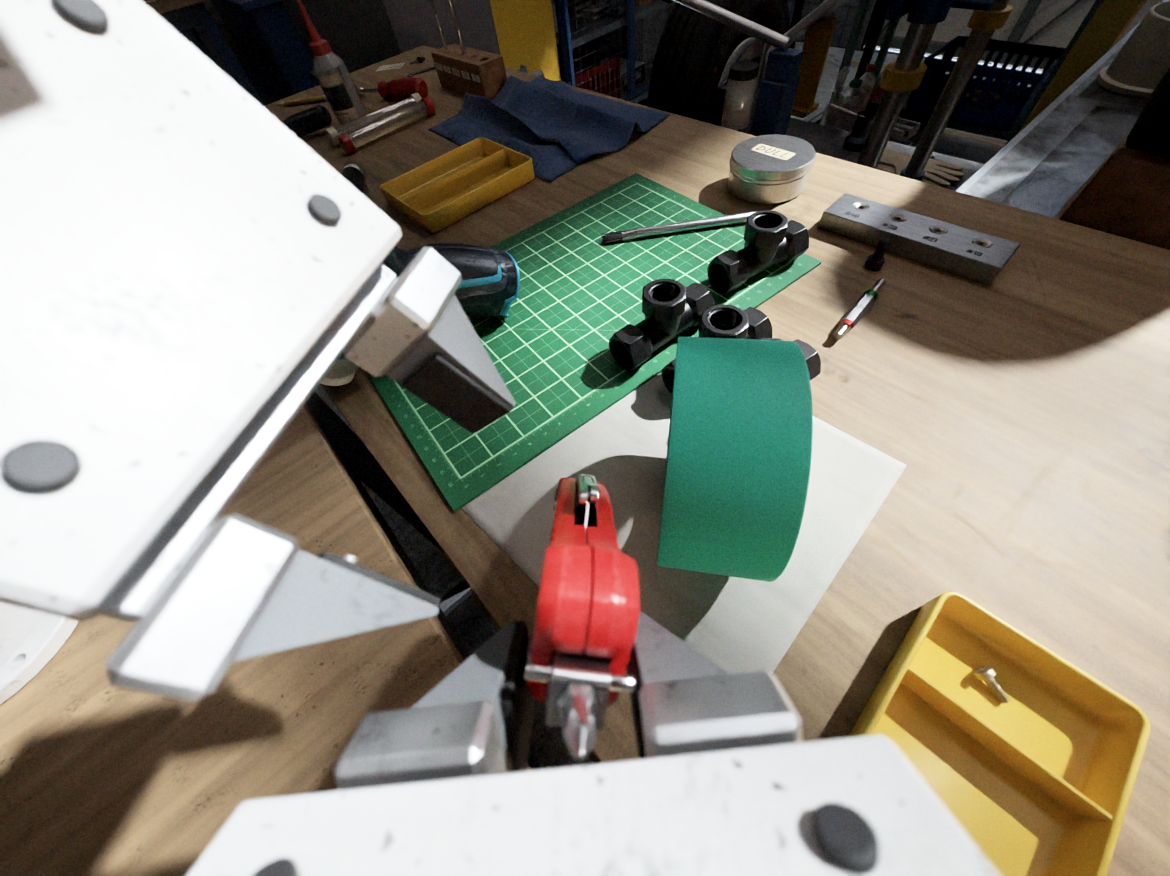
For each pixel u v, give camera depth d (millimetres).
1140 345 287
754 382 164
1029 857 163
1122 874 159
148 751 232
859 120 1230
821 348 316
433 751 66
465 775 65
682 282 371
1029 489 242
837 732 192
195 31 1552
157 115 71
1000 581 218
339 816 55
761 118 652
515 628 103
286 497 314
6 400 51
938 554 229
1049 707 187
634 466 279
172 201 69
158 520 57
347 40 1061
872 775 52
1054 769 176
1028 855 163
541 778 56
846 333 322
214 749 229
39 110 60
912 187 416
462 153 539
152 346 62
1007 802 172
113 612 60
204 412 64
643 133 546
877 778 51
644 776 55
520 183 500
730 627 220
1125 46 615
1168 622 201
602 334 347
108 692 252
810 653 210
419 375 115
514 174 488
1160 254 330
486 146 546
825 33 908
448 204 457
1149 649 196
